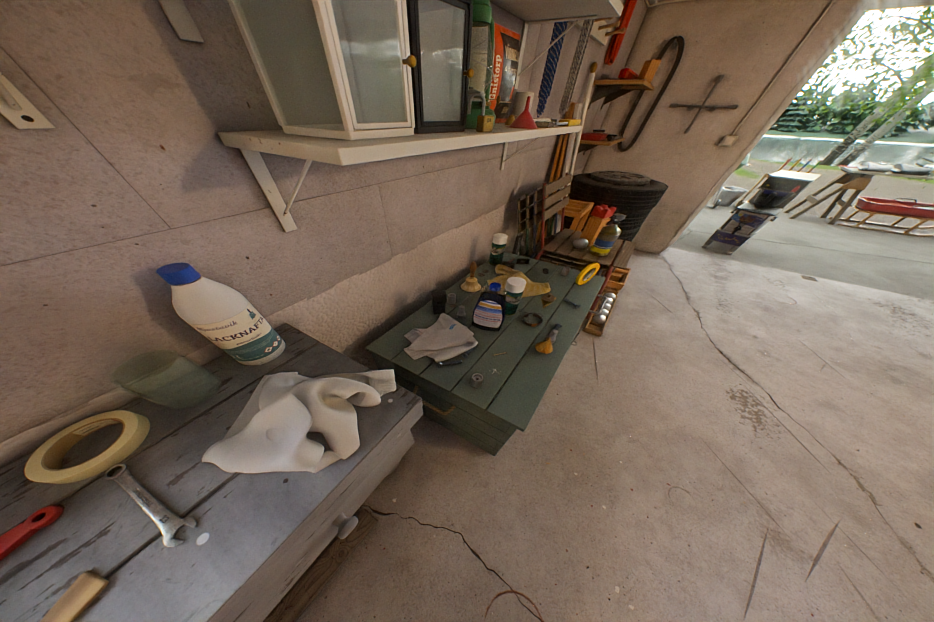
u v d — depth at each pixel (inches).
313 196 21.06
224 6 12.92
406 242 33.37
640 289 78.32
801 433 43.94
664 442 42.04
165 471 14.51
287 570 15.46
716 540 32.54
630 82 54.81
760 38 58.28
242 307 17.14
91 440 15.69
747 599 28.63
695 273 87.27
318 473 14.65
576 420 44.60
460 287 43.36
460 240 44.83
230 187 16.58
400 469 37.80
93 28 10.60
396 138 14.87
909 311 73.35
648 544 32.05
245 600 12.31
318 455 14.34
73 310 13.88
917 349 61.12
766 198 87.21
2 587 10.95
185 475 14.38
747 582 29.68
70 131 11.31
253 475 14.48
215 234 17.14
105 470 14.46
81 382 15.50
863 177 117.37
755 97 63.91
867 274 90.38
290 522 12.92
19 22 9.47
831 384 52.28
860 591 29.38
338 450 15.12
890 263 97.97
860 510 35.49
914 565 31.23
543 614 27.36
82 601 10.56
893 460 40.88
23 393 13.91
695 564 30.75
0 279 11.72
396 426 17.17
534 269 48.98
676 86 68.93
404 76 14.17
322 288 26.27
